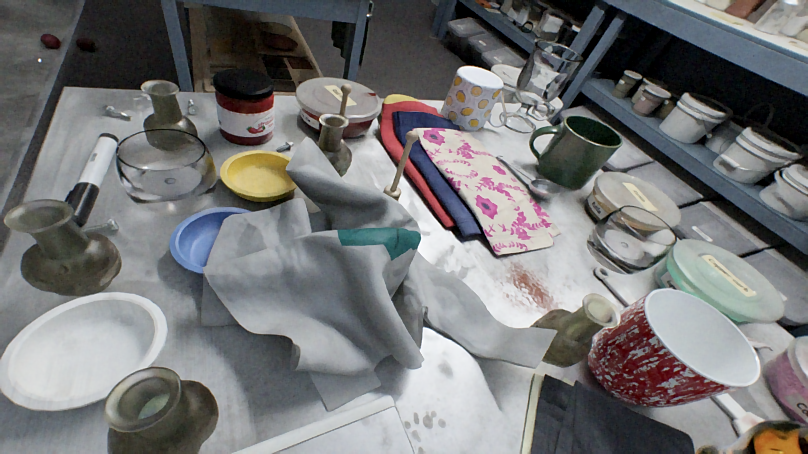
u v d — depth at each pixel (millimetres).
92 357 258
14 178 1389
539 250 447
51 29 2170
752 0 1863
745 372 279
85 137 408
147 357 247
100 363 257
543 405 304
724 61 2116
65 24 2246
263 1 1247
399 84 2728
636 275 455
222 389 263
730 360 297
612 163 2257
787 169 1592
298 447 205
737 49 1591
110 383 233
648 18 1885
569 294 406
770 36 1634
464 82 568
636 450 291
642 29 2405
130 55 2173
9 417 229
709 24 1669
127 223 343
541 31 2804
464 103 586
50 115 1668
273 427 254
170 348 275
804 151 1640
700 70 2219
